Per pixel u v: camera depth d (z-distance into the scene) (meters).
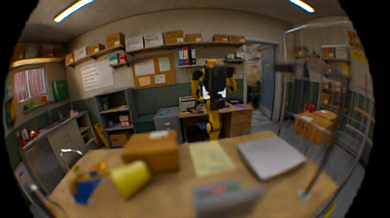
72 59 1.726
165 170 0.603
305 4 0.941
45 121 1.403
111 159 0.720
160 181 0.547
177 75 2.314
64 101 2.008
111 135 2.259
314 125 0.612
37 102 1.194
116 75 2.195
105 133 2.216
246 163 0.603
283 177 0.446
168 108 2.428
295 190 0.354
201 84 2.405
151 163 0.578
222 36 1.906
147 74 2.243
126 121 2.265
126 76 2.225
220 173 0.566
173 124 1.979
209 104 1.498
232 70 1.382
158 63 2.197
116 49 1.933
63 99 1.872
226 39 1.926
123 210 0.376
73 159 1.670
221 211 0.302
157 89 2.366
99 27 1.815
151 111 2.496
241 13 1.968
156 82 2.307
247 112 1.956
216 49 2.205
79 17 1.180
